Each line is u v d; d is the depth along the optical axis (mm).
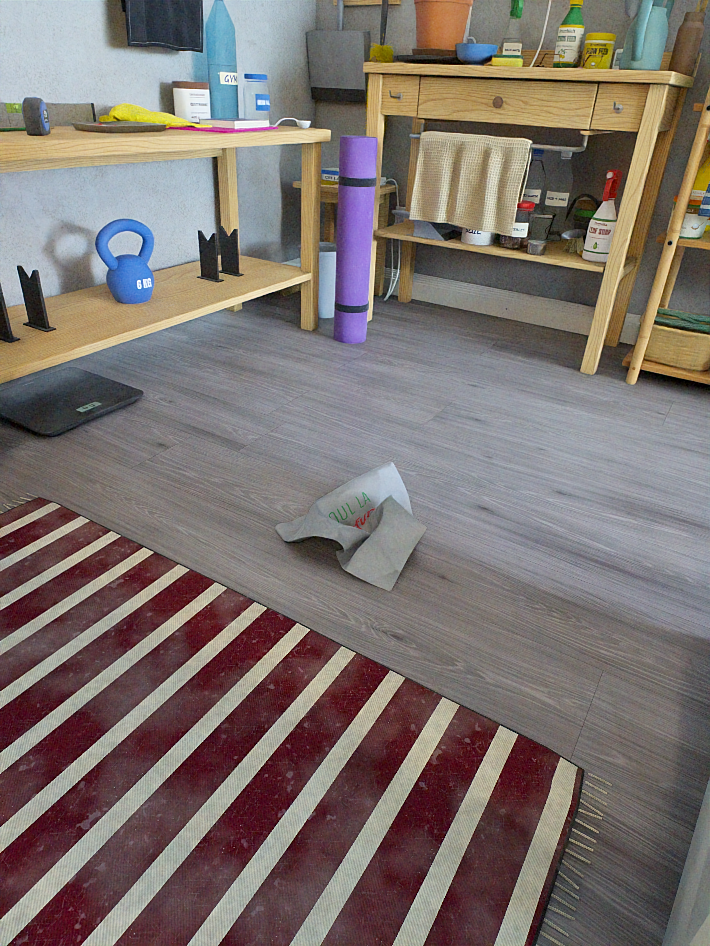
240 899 666
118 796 755
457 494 1367
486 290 2469
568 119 1748
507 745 838
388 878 689
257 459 1458
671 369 1898
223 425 1595
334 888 679
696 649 1007
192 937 634
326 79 2414
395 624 1026
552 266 2311
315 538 1212
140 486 1341
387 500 1167
